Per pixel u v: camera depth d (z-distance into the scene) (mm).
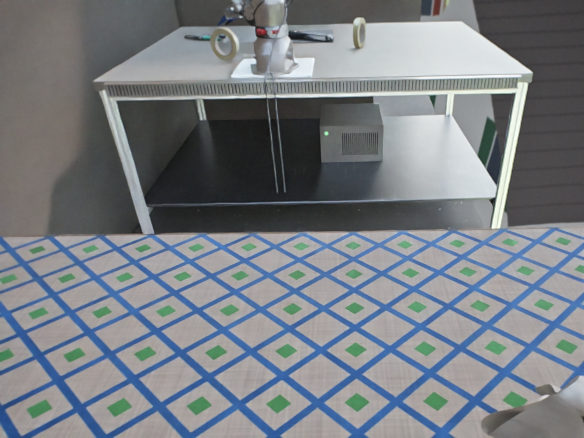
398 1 4873
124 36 2353
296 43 2359
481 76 1790
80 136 1972
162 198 2174
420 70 1869
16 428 441
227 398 465
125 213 2344
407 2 4877
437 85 1795
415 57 2061
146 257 672
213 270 644
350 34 2544
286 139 2782
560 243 687
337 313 568
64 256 677
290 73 1811
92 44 2075
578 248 676
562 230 717
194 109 3332
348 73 1847
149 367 500
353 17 3033
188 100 3216
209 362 505
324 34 2355
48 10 1812
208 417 447
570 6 12877
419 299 587
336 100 3323
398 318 559
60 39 1865
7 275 640
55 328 553
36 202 1703
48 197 1768
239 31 2667
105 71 2172
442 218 2517
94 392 474
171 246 695
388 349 517
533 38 13682
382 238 707
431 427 435
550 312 564
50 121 1786
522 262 650
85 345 529
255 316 565
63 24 1889
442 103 15532
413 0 4867
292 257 668
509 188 14965
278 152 2619
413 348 518
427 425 436
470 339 528
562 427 333
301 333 540
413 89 1801
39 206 1719
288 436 429
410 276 627
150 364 504
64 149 1866
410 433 430
